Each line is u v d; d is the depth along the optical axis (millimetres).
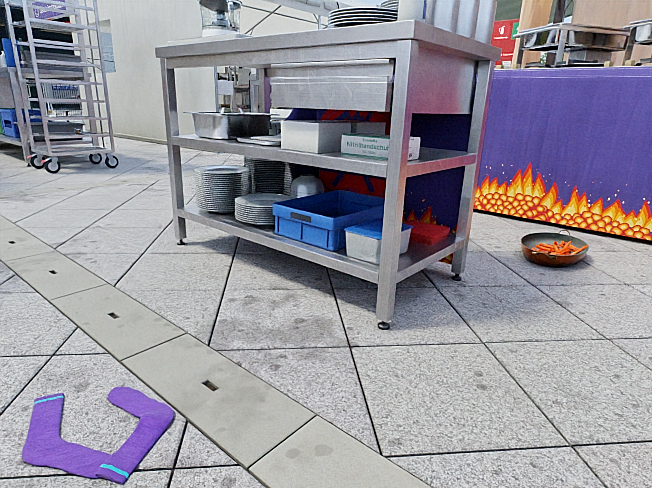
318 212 1765
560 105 2352
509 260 1943
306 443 859
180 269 1718
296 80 1299
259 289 1566
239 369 1089
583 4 4524
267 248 1995
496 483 783
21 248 1889
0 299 1415
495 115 2588
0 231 2110
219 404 962
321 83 1240
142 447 826
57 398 952
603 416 965
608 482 793
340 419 930
